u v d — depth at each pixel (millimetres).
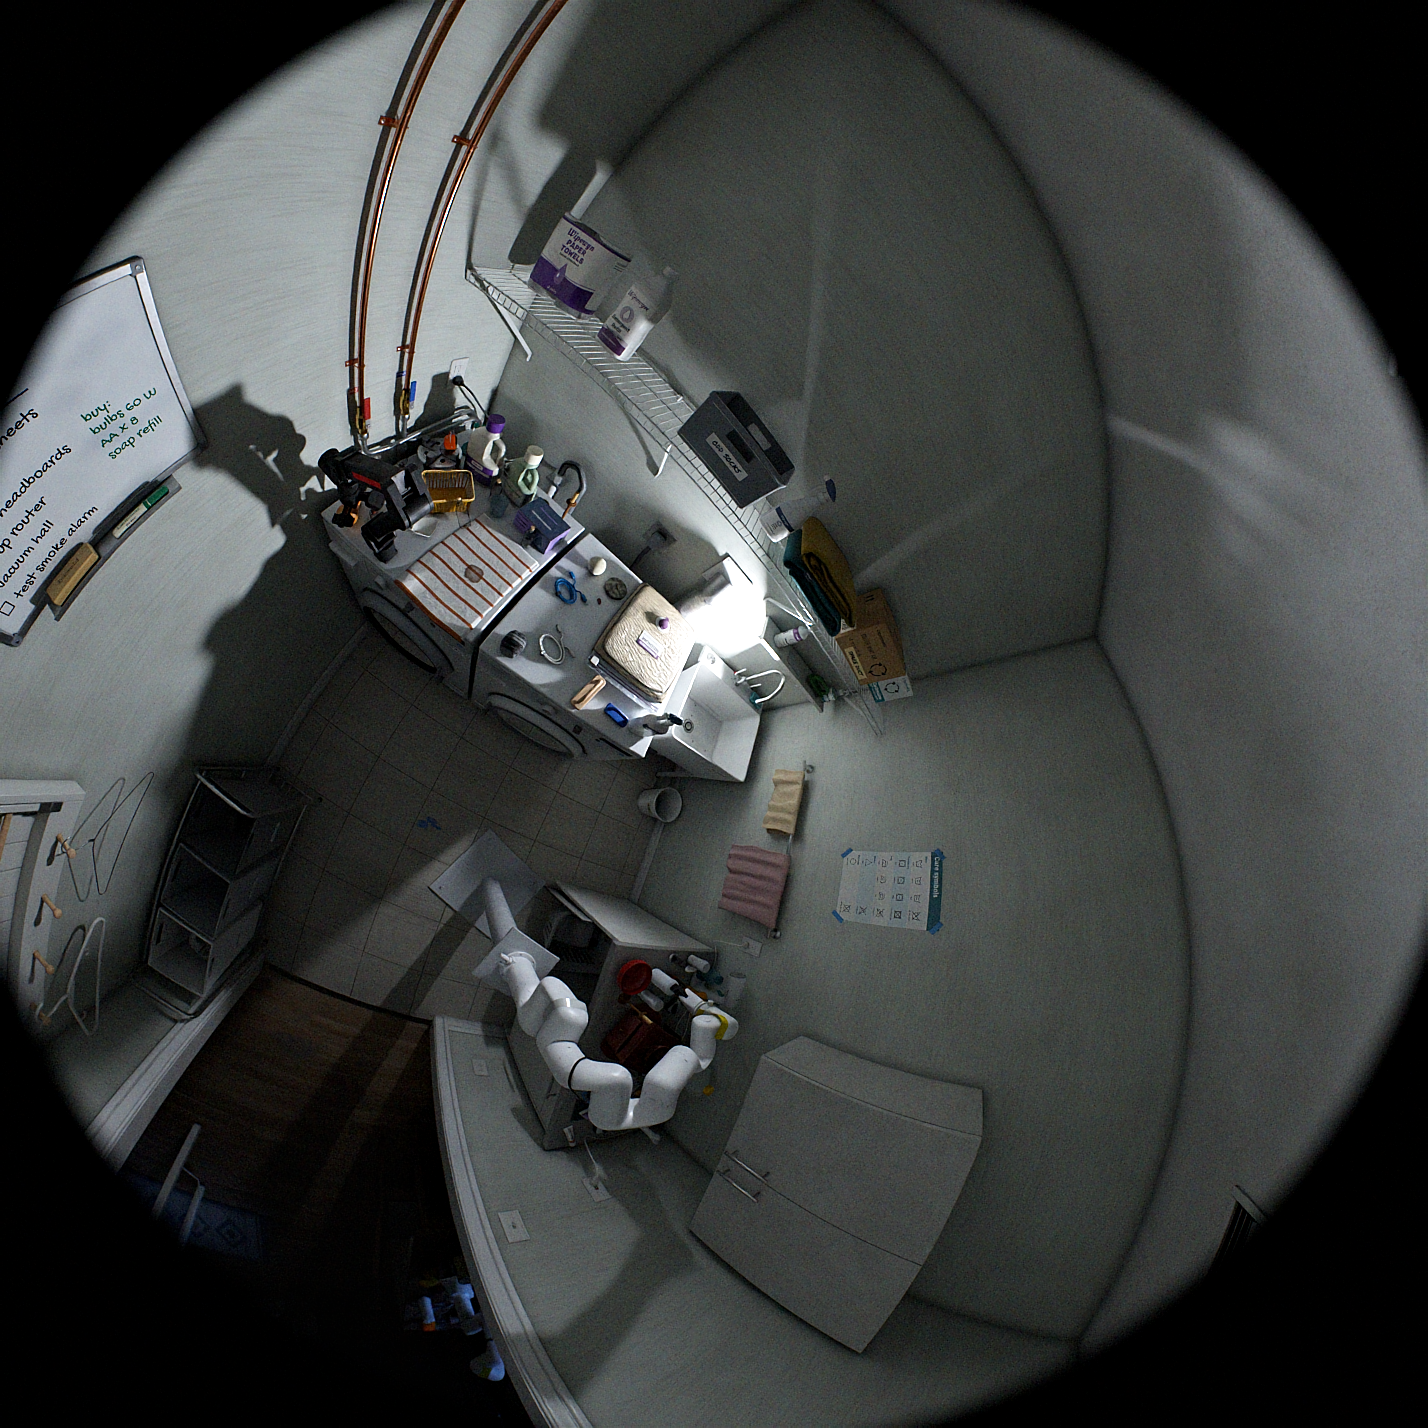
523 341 492
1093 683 687
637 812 2054
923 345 376
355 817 843
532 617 874
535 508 835
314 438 229
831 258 266
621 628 1063
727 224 233
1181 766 276
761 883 1235
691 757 1539
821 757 1539
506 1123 389
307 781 692
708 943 1274
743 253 298
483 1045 757
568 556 1000
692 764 1648
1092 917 379
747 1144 363
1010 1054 304
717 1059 819
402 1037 573
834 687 1629
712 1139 528
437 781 1199
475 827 1289
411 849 1013
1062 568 640
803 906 1118
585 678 982
